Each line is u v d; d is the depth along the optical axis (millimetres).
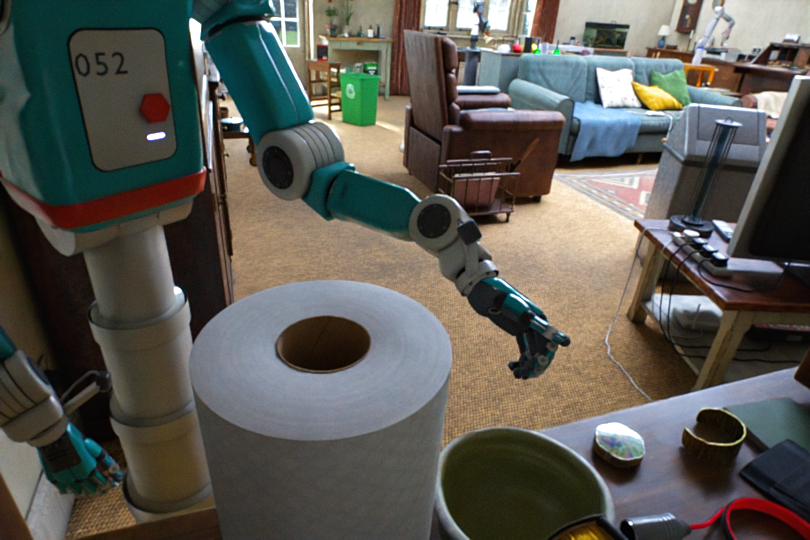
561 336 433
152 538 386
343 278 2409
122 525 1235
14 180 492
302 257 2582
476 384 1780
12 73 424
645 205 3574
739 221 1630
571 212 3376
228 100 6362
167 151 529
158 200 542
